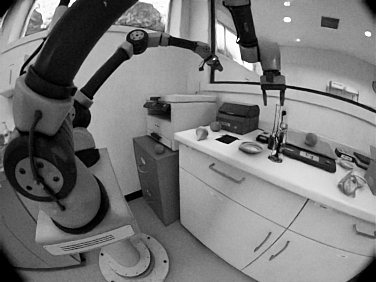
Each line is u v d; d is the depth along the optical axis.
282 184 0.283
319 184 0.221
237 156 0.412
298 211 0.257
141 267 0.465
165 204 0.858
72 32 0.060
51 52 0.056
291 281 0.192
